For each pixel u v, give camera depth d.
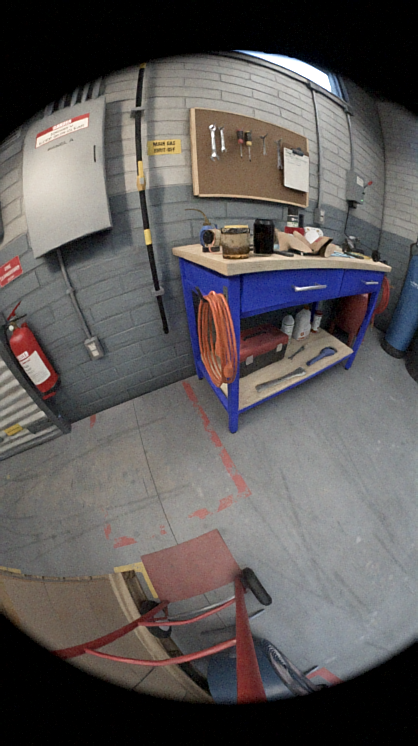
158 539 0.677
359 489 0.781
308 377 1.162
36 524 0.569
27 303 0.581
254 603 0.447
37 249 0.417
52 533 0.569
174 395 1.324
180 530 0.718
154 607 0.369
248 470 0.938
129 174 0.475
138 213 0.633
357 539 0.591
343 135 0.475
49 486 0.778
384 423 1.050
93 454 0.984
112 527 0.689
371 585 0.374
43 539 0.517
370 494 0.745
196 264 0.712
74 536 0.601
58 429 1.040
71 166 0.262
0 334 0.517
